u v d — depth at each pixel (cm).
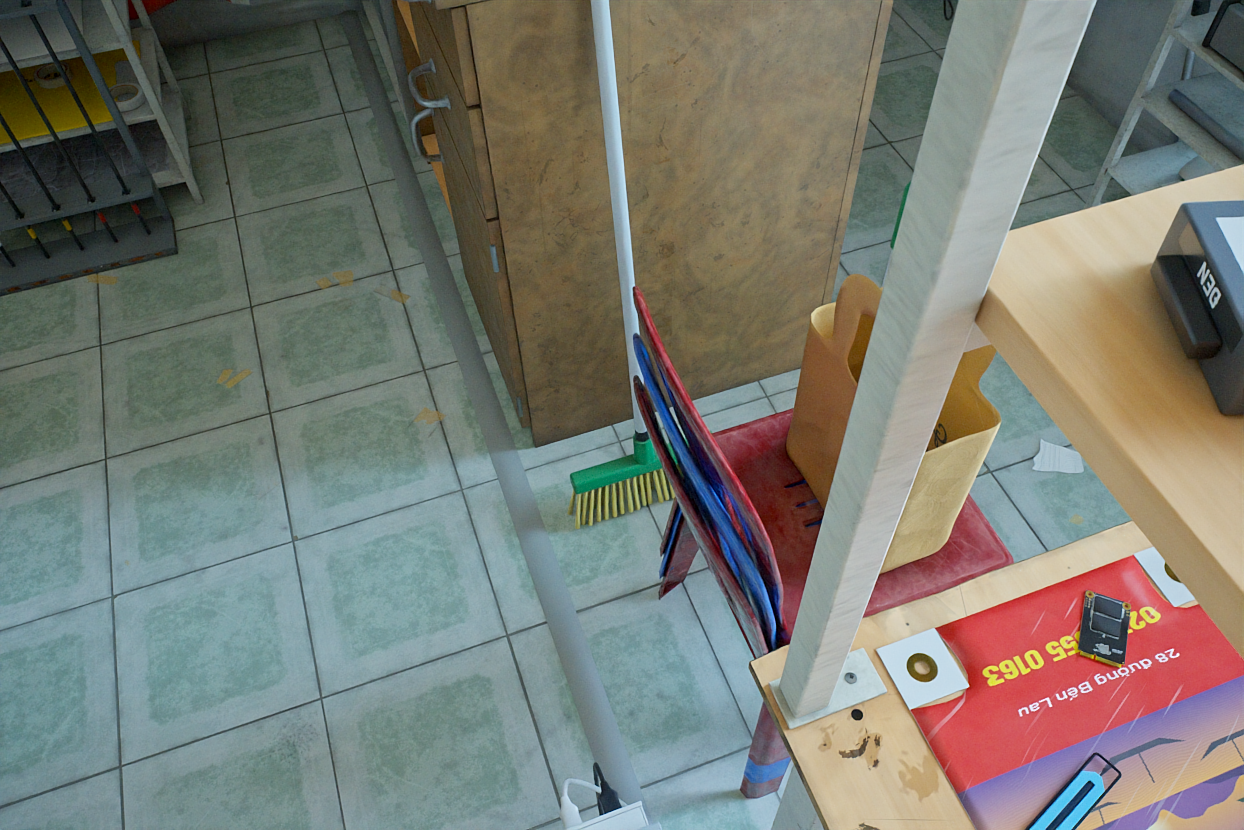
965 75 27.5
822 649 55.0
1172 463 29.4
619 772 144.8
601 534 170.4
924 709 63.6
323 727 150.4
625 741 148.3
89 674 156.2
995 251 32.1
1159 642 66.2
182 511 174.7
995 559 116.0
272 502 175.5
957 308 33.9
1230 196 36.6
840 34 134.8
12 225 201.4
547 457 180.5
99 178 219.2
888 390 37.5
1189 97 182.8
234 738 149.5
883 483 42.0
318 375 193.5
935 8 270.9
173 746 148.9
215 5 260.8
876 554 47.5
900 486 42.8
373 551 169.1
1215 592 27.7
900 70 253.3
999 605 68.0
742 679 153.9
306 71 257.4
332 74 256.5
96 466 181.0
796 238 163.2
